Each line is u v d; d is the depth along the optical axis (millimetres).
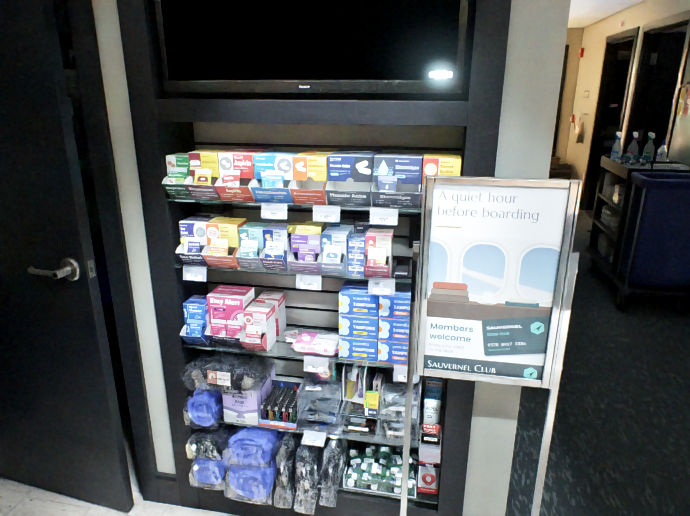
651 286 3823
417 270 1389
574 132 7955
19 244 1799
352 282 1779
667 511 2099
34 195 1710
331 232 1651
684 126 4238
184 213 1820
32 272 1731
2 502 2141
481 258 1352
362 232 1732
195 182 1652
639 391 2924
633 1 5379
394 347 1721
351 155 1545
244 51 1520
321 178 1581
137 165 1674
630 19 5726
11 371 2022
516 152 1453
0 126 1664
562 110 8194
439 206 1330
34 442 2117
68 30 3695
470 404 1712
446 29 1398
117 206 1736
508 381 1437
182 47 1552
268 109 1536
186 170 1664
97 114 1644
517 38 1363
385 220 1561
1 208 1773
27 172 1689
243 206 1898
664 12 4799
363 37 1445
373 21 1427
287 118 1533
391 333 1707
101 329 1837
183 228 1731
